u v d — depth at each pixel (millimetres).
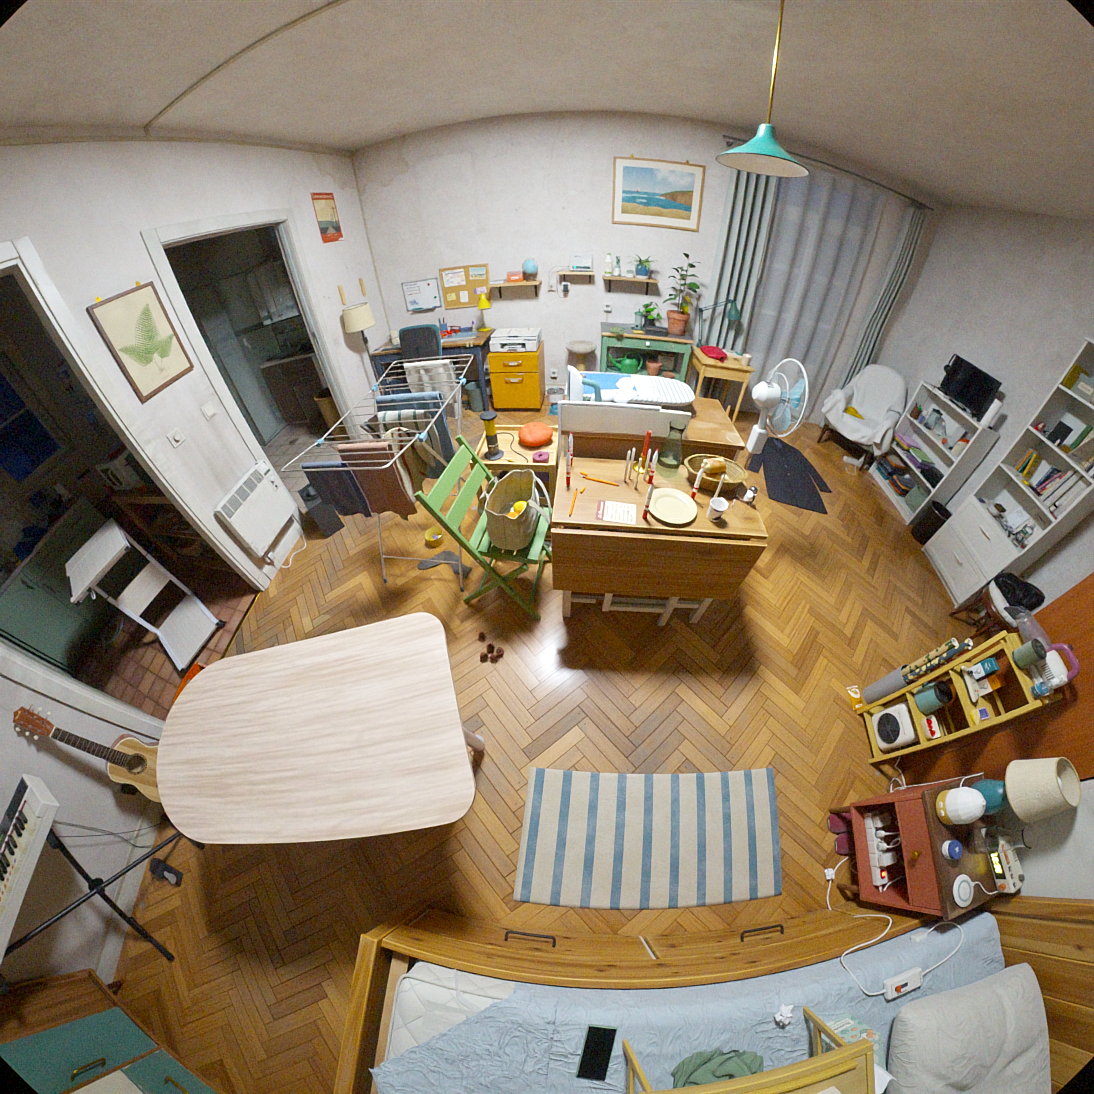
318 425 3359
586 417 1295
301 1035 409
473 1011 388
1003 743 559
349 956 680
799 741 1215
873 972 308
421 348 2591
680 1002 397
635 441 1358
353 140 1438
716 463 1211
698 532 1122
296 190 1361
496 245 2345
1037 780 309
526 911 869
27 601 942
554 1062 298
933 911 358
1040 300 740
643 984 474
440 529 2091
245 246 2123
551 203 2043
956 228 1144
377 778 629
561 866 984
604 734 1342
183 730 629
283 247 1537
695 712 1374
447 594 1846
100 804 602
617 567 1278
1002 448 1280
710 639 1611
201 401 1259
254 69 430
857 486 2421
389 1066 258
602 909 865
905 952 315
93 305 569
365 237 2224
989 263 1002
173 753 578
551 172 1843
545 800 1163
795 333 2484
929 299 1665
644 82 987
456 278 2575
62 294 440
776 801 1058
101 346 666
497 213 2128
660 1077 250
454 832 1073
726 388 2871
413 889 904
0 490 852
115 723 780
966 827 448
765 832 981
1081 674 347
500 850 1031
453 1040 327
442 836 1059
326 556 2051
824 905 720
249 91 535
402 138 1596
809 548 1973
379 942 533
